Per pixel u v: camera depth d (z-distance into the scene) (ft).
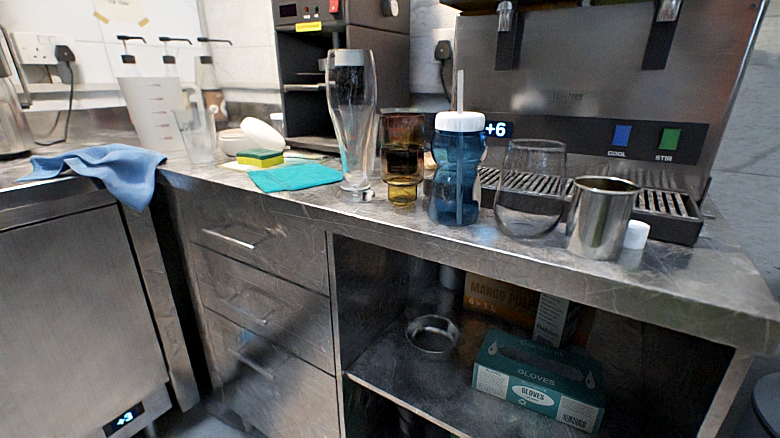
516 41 1.935
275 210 2.096
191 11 4.849
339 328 2.305
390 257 2.700
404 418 2.951
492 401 2.240
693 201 1.634
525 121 2.034
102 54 4.135
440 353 2.450
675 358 1.818
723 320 1.093
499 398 2.261
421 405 2.213
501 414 2.154
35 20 3.626
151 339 3.228
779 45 2.260
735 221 2.645
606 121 1.828
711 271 1.272
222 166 2.688
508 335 2.491
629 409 2.187
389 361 2.552
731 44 1.511
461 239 1.518
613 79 1.762
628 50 1.697
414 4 3.394
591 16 1.730
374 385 2.355
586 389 2.064
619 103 1.780
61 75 3.874
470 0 1.773
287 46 3.137
